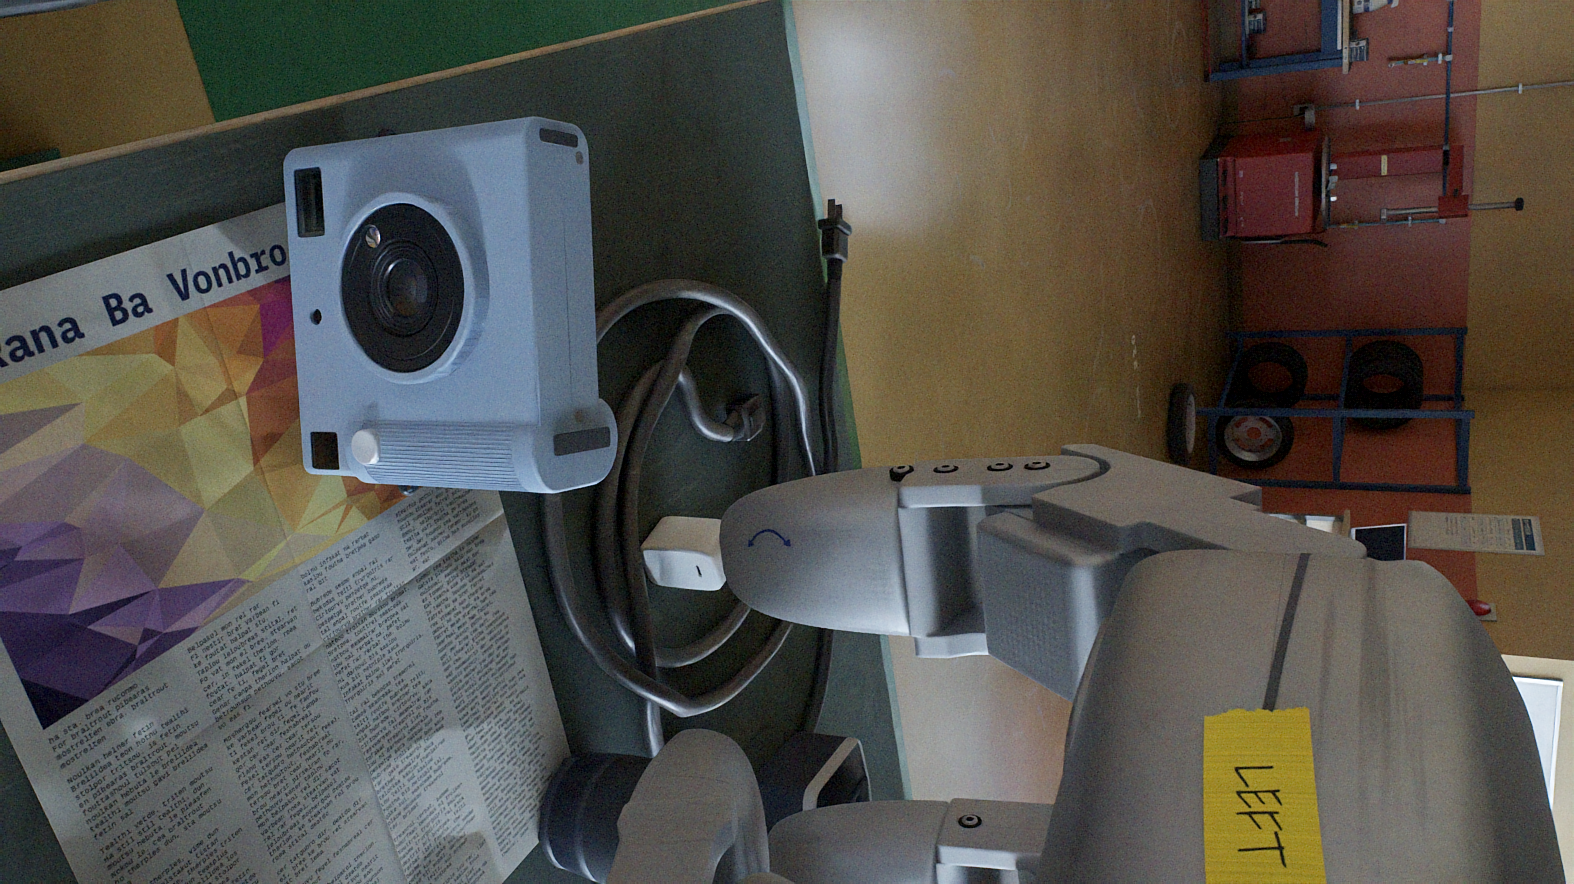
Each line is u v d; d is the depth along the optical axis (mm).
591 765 611
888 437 3131
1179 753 95
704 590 749
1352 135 8025
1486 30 7469
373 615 507
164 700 422
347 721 496
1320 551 126
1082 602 144
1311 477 7520
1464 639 102
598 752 654
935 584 173
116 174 403
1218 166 7497
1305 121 7685
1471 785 86
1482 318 8117
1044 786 4595
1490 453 7411
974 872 187
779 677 842
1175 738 96
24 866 381
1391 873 81
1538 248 7810
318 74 1477
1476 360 8237
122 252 405
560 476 426
